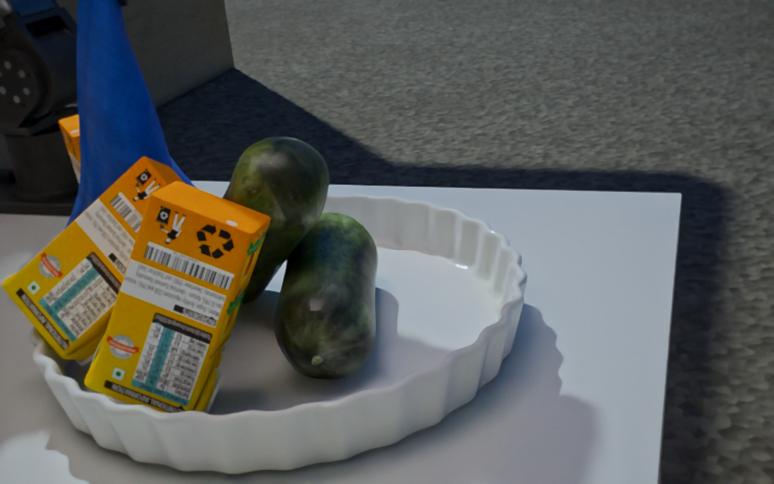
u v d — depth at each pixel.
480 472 0.436
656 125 3.138
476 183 2.803
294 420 0.429
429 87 3.860
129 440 0.454
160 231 0.446
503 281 0.569
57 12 0.780
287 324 0.486
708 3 4.816
